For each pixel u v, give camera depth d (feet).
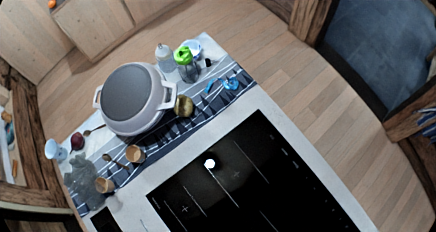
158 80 2.267
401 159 4.864
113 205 2.322
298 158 2.401
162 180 2.420
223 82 2.797
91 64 6.894
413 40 6.475
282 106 5.819
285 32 6.724
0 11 3.375
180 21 7.193
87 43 5.852
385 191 4.609
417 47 6.329
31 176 4.094
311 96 5.861
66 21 4.679
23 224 4.699
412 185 4.473
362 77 5.967
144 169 2.478
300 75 6.119
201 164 2.463
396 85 5.769
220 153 2.494
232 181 2.369
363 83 5.874
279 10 6.672
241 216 2.216
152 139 2.605
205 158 2.485
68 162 2.551
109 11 5.588
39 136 5.620
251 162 2.431
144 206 2.312
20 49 5.151
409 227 3.941
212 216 2.237
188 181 2.400
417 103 3.618
